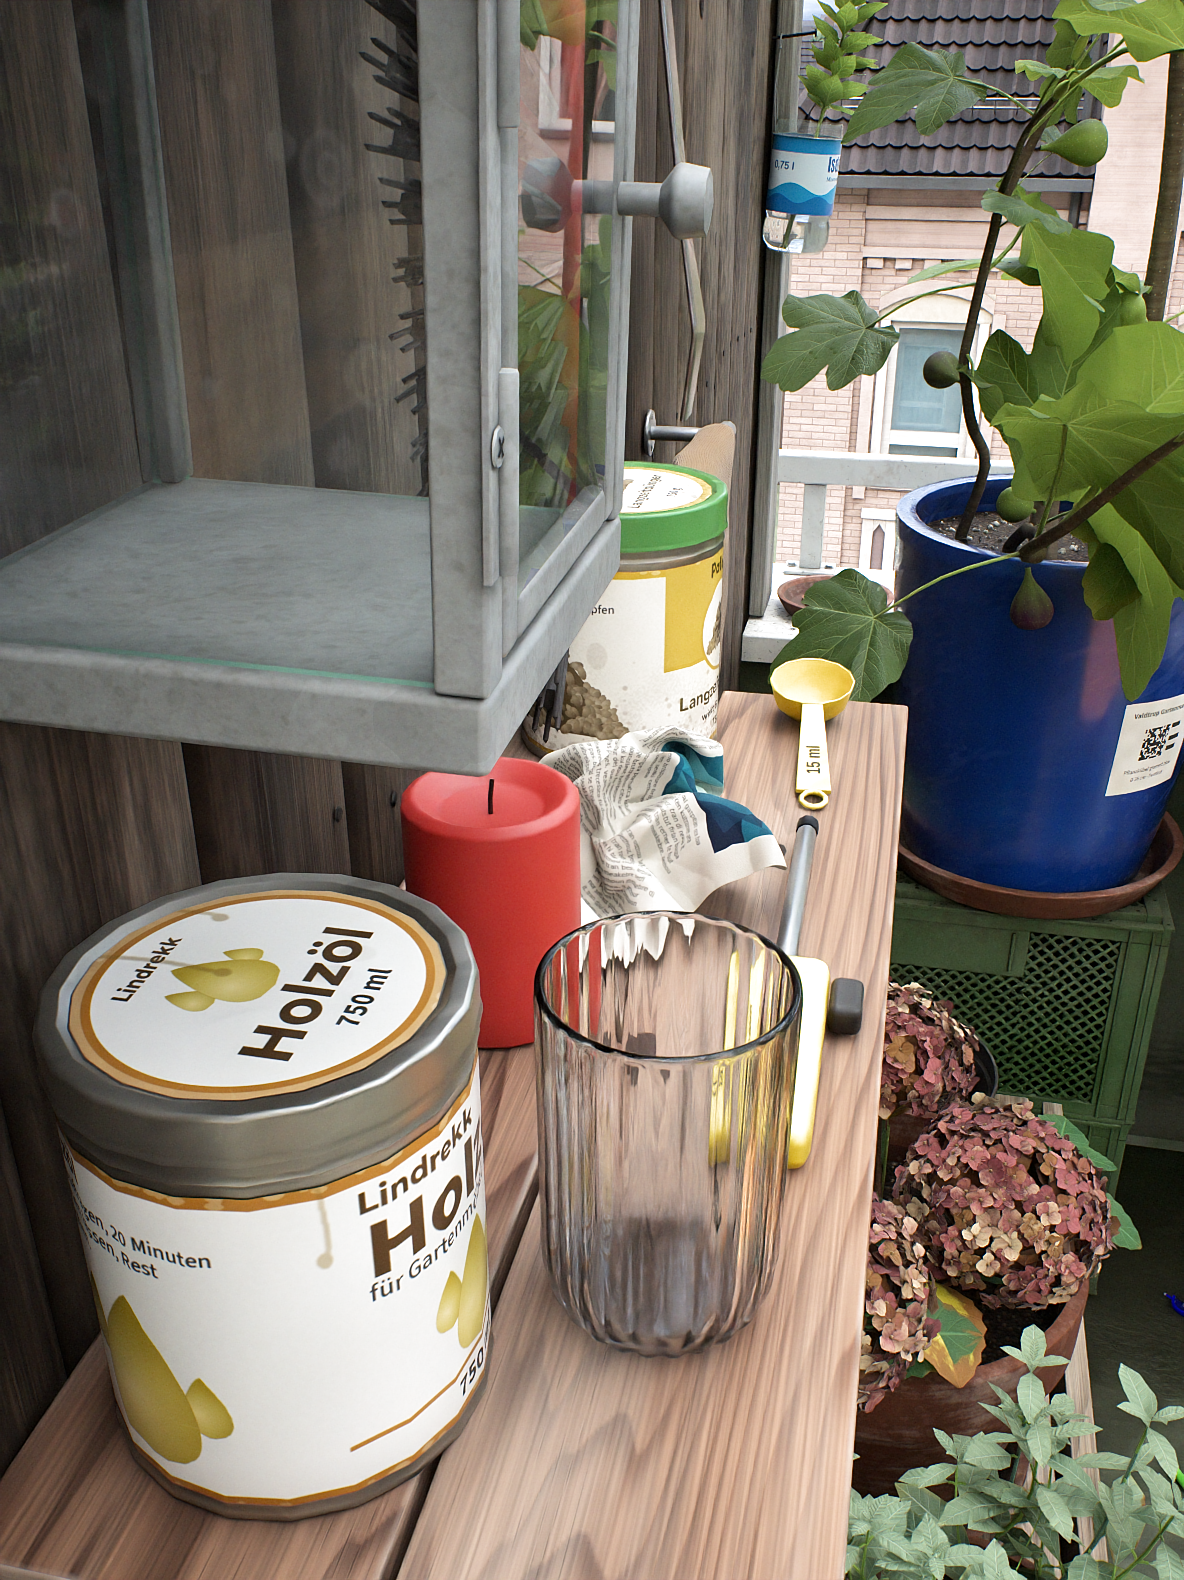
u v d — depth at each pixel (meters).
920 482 1.939
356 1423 0.328
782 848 0.622
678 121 0.472
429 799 0.487
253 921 0.349
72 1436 0.357
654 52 0.955
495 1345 0.382
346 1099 0.289
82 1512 0.338
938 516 1.625
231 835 0.458
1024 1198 0.971
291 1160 0.291
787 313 1.358
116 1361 0.335
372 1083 0.292
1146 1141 2.037
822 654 1.290
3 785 0.334
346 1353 0.318
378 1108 0.294
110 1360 0.345
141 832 0.391
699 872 0.554
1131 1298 1.787
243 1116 0.283
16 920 0.347
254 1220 0.295
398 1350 0.326
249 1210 0.293
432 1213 0.321
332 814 0.527
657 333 1.090
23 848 0.344
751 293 1.597
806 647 1.300
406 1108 0.300
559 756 0.612
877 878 0.599
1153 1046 1.972
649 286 1.013
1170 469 1.034
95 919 0.373
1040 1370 1.012
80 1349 0.404
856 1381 0.372
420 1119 0.307
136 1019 0.313
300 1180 0.293
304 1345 0.313
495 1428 0.359
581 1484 0.345
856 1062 0.489
